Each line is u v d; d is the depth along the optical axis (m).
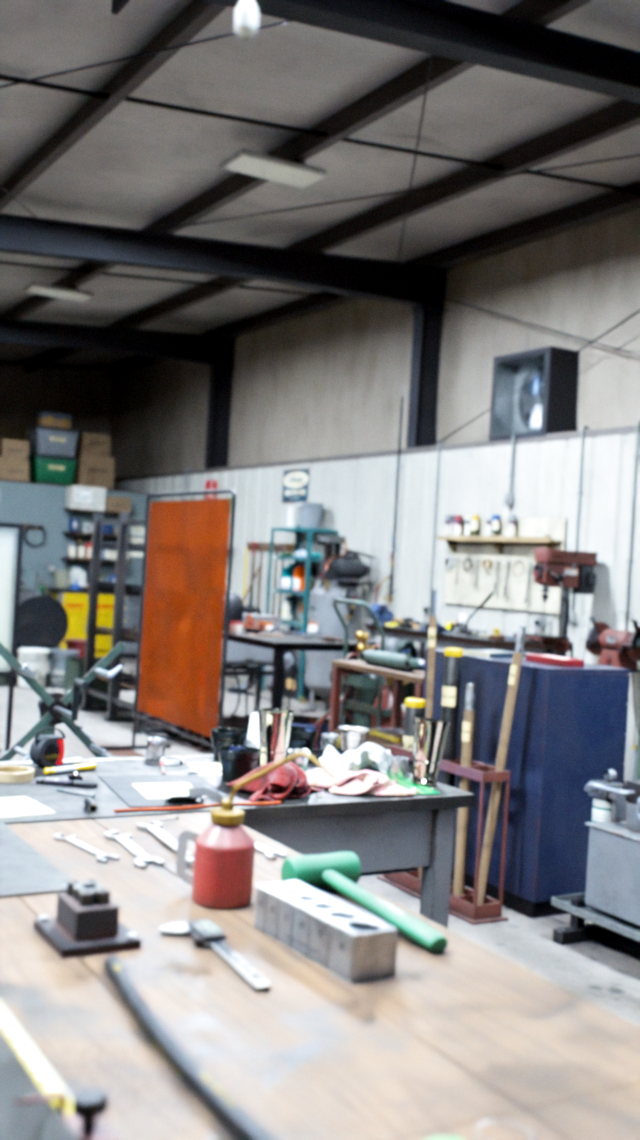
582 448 8.738
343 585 10.858
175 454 16.417
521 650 4.644
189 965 1.373
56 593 14.978
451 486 10.179
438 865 2.640
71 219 9.504
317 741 6.959
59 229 9.092
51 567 15.237
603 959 4.246
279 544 12.859
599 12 5.723
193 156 8.013
